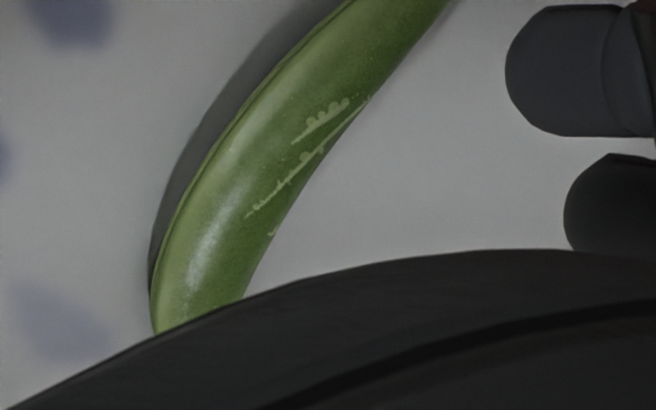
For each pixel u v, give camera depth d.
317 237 0.215
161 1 0.191
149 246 0.205
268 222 0.199
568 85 0.113
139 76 0.194
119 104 0.194
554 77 0.114
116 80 0.193
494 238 0.227
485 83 0.214
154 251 0.206
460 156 0.218
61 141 0.194
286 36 0.199
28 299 0.201
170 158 0.200
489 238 0.226
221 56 0.197
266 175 0.194
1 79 0.187
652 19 0.104
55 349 0.206
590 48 0.111
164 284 0.199
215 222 0.195
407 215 0.219
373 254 0.219
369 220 0.217
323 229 0.214
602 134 0.115
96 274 0.204
